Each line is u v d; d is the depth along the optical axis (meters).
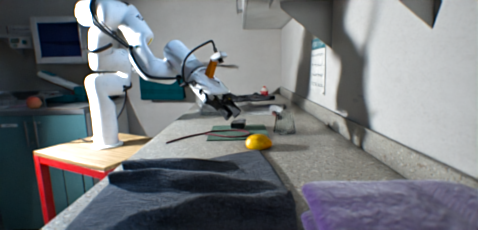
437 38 0.452
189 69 0.788
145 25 0.884
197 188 0.483
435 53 0.458
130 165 0.573
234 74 2.212
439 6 0.446
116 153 1.045
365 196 0.299
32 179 1.695
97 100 1.076
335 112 0.938
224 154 0.702
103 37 1.009
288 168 0.594
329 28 0.964
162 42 2.171
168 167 0.567
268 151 0.717
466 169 0.400
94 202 0.448
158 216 0.365
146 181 0.509
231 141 0.824
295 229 0.359
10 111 1.612
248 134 0.873
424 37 0.484
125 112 2.206
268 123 1.075
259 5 1.298
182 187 0.486
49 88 2.233
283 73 2.108
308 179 0.533
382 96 0.633
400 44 0.557
